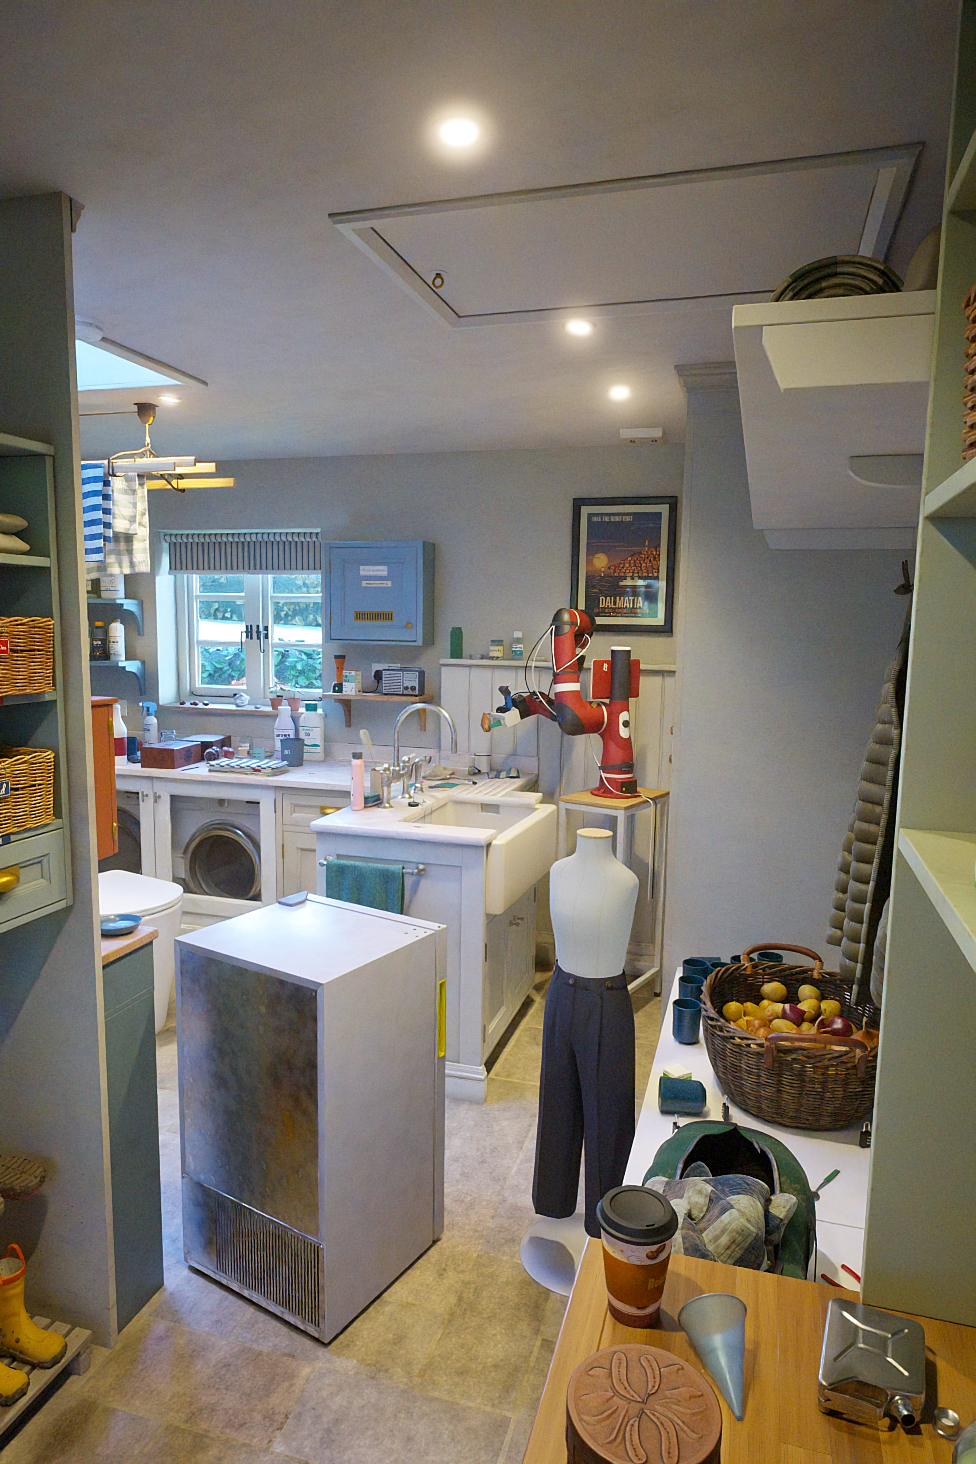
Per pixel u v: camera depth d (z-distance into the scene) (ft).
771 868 9.570
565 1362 2.918
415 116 4.694
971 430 2.582
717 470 9.236
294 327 8.130
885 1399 2.726
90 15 3.946
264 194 5.587
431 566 14.129
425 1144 7.534
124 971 6.614
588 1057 7.173
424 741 14.681
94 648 15.651
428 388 10.187
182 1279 7.350
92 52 4.205
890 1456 2.606
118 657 15.598
